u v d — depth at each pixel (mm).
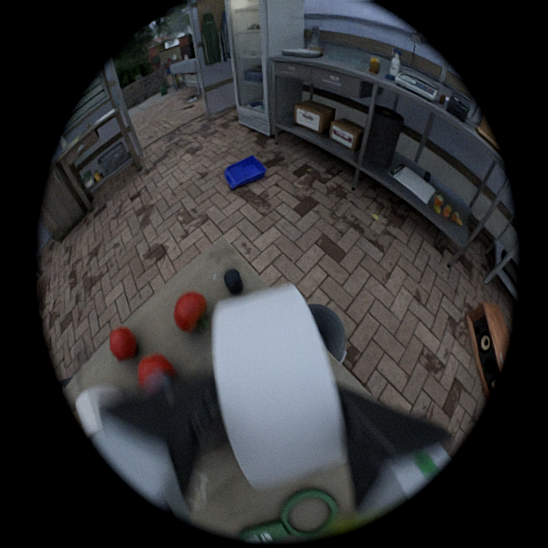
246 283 333
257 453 65
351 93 1177
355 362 998
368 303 1168
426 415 786
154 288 1261
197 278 341
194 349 278
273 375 76
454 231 1145
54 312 1121
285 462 67
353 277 1266
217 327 94
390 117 1213
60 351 946
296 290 112
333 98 1934
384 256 1341
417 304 1139
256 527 142
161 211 1667
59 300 1189
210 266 353
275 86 1646
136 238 1514
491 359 734
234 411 69
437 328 1041
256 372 76
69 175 1348
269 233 1474
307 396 72
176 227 1547
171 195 1777
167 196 1775
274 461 66
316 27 1371
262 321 93
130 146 1830
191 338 286
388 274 1266
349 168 1895
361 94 1155
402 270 1276
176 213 1635
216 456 201
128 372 252
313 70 1265
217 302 317
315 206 1609
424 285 1205
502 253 1048
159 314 306
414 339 1026
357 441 57
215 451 205
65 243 1581
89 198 1882
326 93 1956
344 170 1875
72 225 1666
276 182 1786
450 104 744
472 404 730
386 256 1340
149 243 1478
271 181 1792
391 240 1414
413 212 1575
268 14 1193
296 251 1383
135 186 1948
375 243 1403
